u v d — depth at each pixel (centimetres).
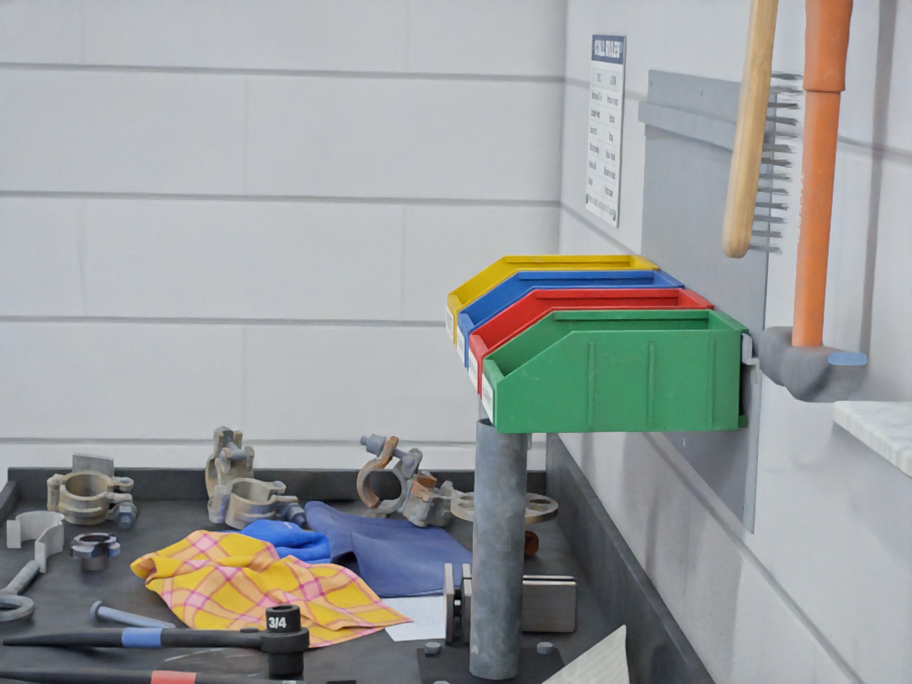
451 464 253.3
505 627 177.8
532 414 141.8
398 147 245.8
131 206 244.3
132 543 224.2
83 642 185.9
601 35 214.6
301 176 245.4
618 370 141.8
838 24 110.7
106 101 241.9
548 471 245.9
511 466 175.3
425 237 248.0
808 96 112.6
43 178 242.8
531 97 246.1
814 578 126.4
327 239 247.0
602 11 216.0
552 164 247.8
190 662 183.6
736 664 148.0
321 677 176.9
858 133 117.8
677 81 172.4
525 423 141.9
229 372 248.9
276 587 196.4
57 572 211.9
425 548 220.3
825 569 123.9
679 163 171.0
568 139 241.4
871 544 114.2
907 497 107.7
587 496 215.0
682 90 170.1
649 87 185.9
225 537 210.4
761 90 125.0
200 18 241.1
